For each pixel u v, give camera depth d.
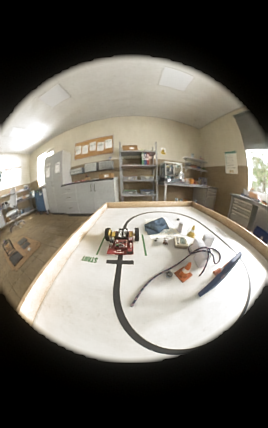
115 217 0.678
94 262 0.270
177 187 2.394
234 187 1.096
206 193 1.774
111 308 0.119
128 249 0.303
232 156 0.893
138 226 0.535
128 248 0.325
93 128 1.811
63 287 0.142
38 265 0.526
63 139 1.834
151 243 0.377
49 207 2.143
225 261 0.173
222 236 0.318
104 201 1.952
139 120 1.752
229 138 0.722
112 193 1.896
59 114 0.820
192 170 2.204
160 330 0.051
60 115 0.878
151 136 1.936
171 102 0.890
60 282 0.154
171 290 0.159
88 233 0.457
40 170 2.226
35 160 1.930
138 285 0.190
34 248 0.749
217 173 1.615
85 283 0.181
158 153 2.102
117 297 0.152
